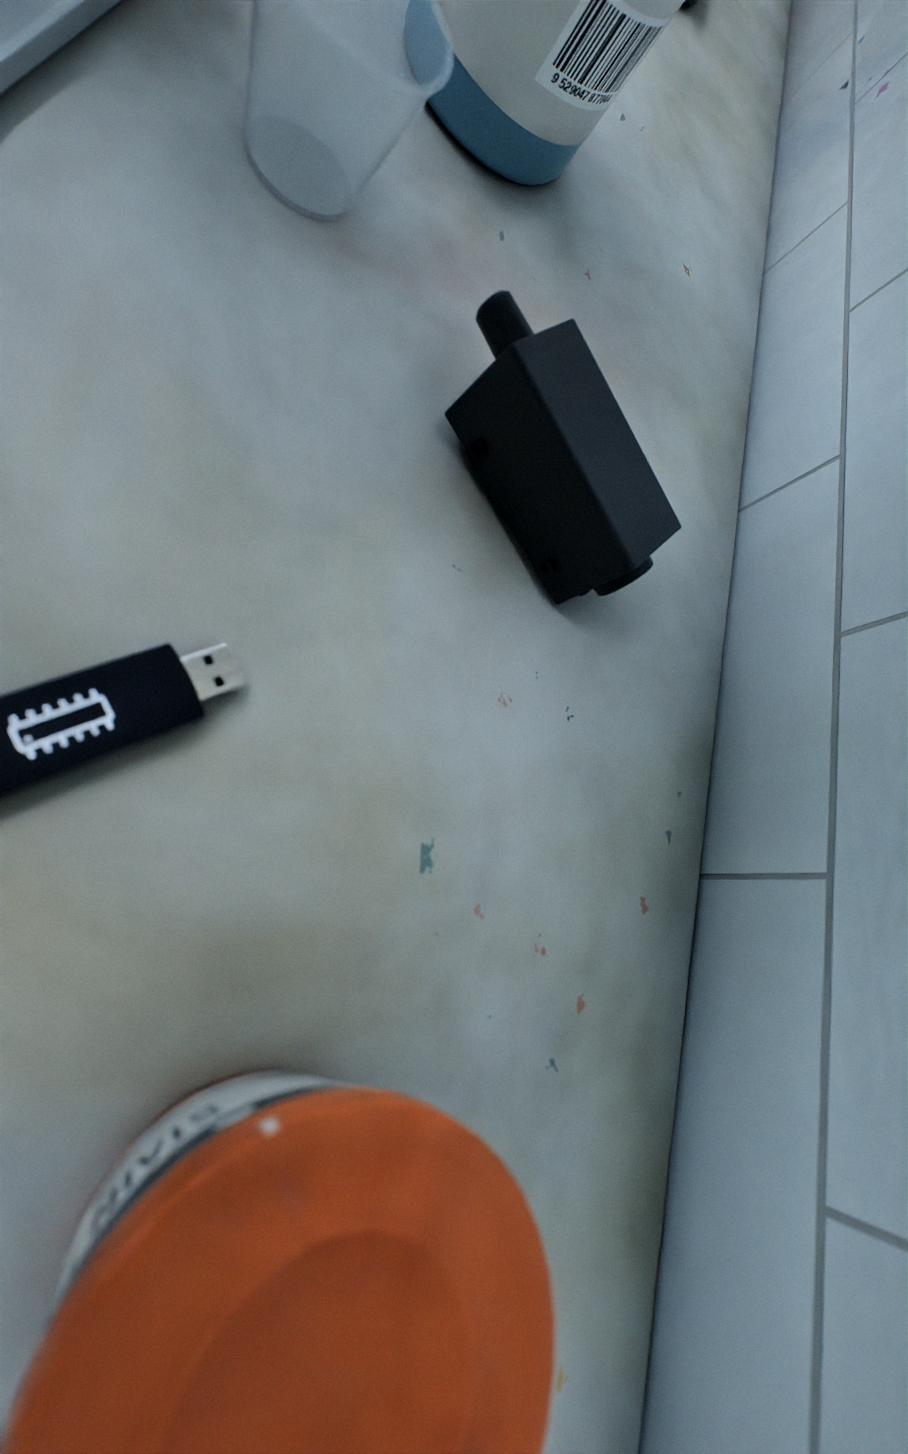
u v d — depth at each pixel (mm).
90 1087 143
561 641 246
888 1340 161
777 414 340
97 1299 89
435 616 217
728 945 241
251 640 182
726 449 336
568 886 224
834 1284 174
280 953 169
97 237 182
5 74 172
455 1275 115
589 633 255
